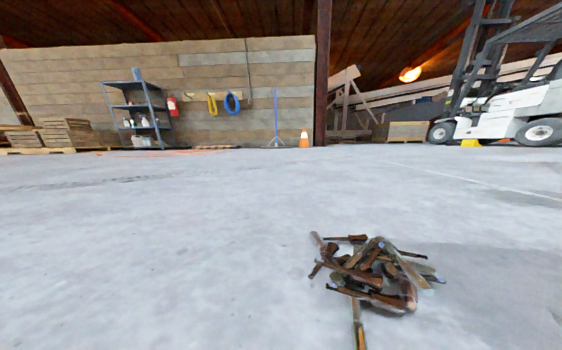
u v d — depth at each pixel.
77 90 3.185
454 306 0.132
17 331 0.120
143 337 0.114
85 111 3.311
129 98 3.196
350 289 0.135
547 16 2.057
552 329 0.115
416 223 0.262
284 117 3.196
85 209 0.342
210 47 2.859
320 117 3.256
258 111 3.178
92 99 3.230
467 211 0.301
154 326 0.121
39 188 0.516
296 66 2.903
